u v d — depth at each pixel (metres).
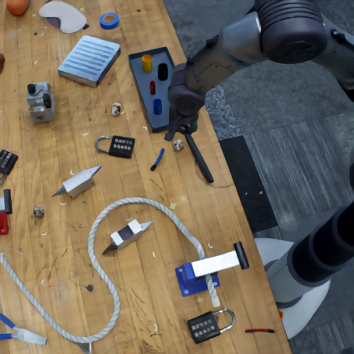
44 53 1.047
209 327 0.713
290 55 0.456
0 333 0.705
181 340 0.714
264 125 2.000
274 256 1.420
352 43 0.498
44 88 0.881
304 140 1.964
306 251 0.951
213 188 0.864
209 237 0.812
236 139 1.957
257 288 0.763
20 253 0.786
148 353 0.701
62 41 1.069
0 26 1.108
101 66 0.982
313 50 0.446
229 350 0.705
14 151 0.899
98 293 0.754
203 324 0.716
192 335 0.715
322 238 0.870
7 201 0.732
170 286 0.764
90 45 1.018
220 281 0.770
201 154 0.889
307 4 0.420
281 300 1.287
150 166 0.886
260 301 0.751
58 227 0.815
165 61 1.028
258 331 0.723
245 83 2.126
